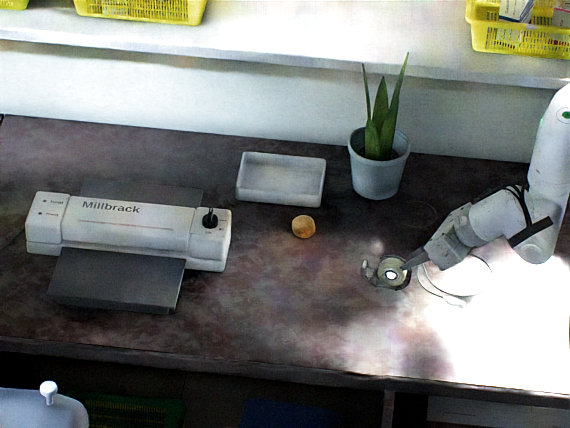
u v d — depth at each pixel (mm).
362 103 3572
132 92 3625
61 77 3622
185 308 3218
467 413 3342
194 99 3617
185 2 3490
